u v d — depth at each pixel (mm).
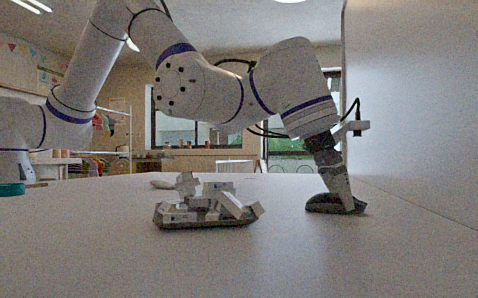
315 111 491
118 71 5017
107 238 352
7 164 894
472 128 392
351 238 350
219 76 474
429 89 534
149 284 223
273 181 1233
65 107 982
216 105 476
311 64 502
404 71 673
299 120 501
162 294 207
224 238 354
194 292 210
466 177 408
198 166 4639
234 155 4491
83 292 209
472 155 392
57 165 2358
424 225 414
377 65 939
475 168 385
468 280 226
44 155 2242
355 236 359
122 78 4996
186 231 388
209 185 480
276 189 914
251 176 1580
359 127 515
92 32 874
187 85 429
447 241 333
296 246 320
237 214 406
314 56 515
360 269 252
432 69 520
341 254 292
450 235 359
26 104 962
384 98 855
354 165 1430
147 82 4875
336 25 3509
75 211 531
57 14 3214
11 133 907
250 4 3031
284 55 499
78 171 2527
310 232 381
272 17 3315
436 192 505
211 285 222
